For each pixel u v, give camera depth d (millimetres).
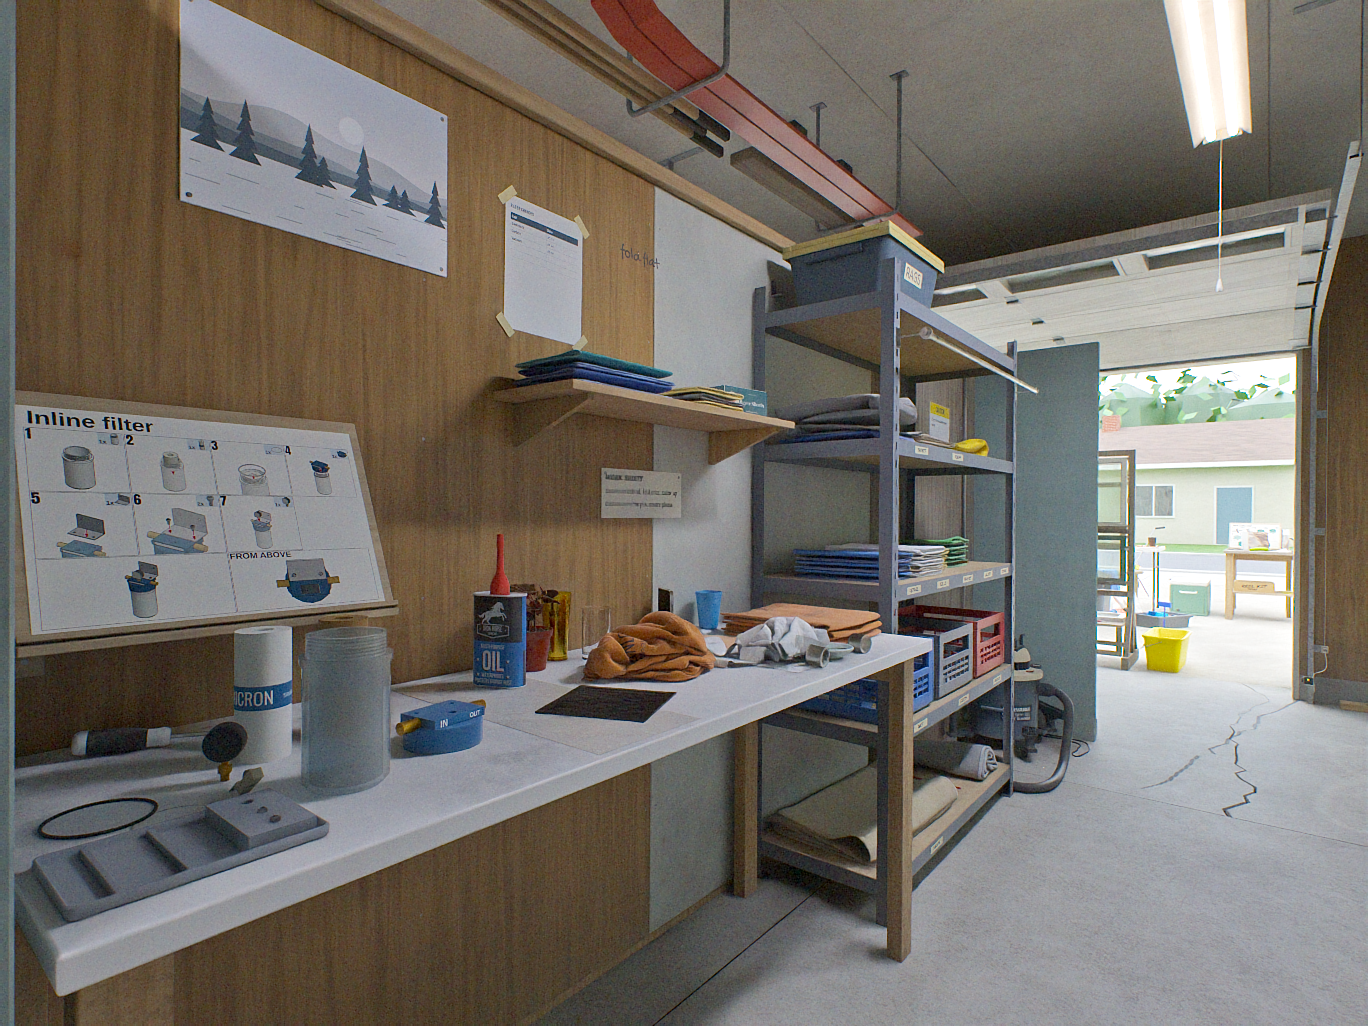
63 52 952
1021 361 3747
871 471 2857
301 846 679
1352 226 4081
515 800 817
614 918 1772
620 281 1769
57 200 949
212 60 1083
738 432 1985
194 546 976
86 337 974
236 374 1115
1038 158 3324
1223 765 3226
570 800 1657
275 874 627
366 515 1181
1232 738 3616
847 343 2529
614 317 1754
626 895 1805
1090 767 3189
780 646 1488
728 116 2074
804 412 2154
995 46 2529
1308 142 3166
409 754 936
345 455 1197
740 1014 1607
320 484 1144
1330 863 2323
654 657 1353
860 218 2786
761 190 3674
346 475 1183
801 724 2112
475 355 1449
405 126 1325
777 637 1520
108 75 989
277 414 1161
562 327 1625
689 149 3263
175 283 1052
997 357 2668
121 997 570
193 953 1077
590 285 1691
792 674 1412
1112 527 5418
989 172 3464
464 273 1428
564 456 1634
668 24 1703
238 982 1125
